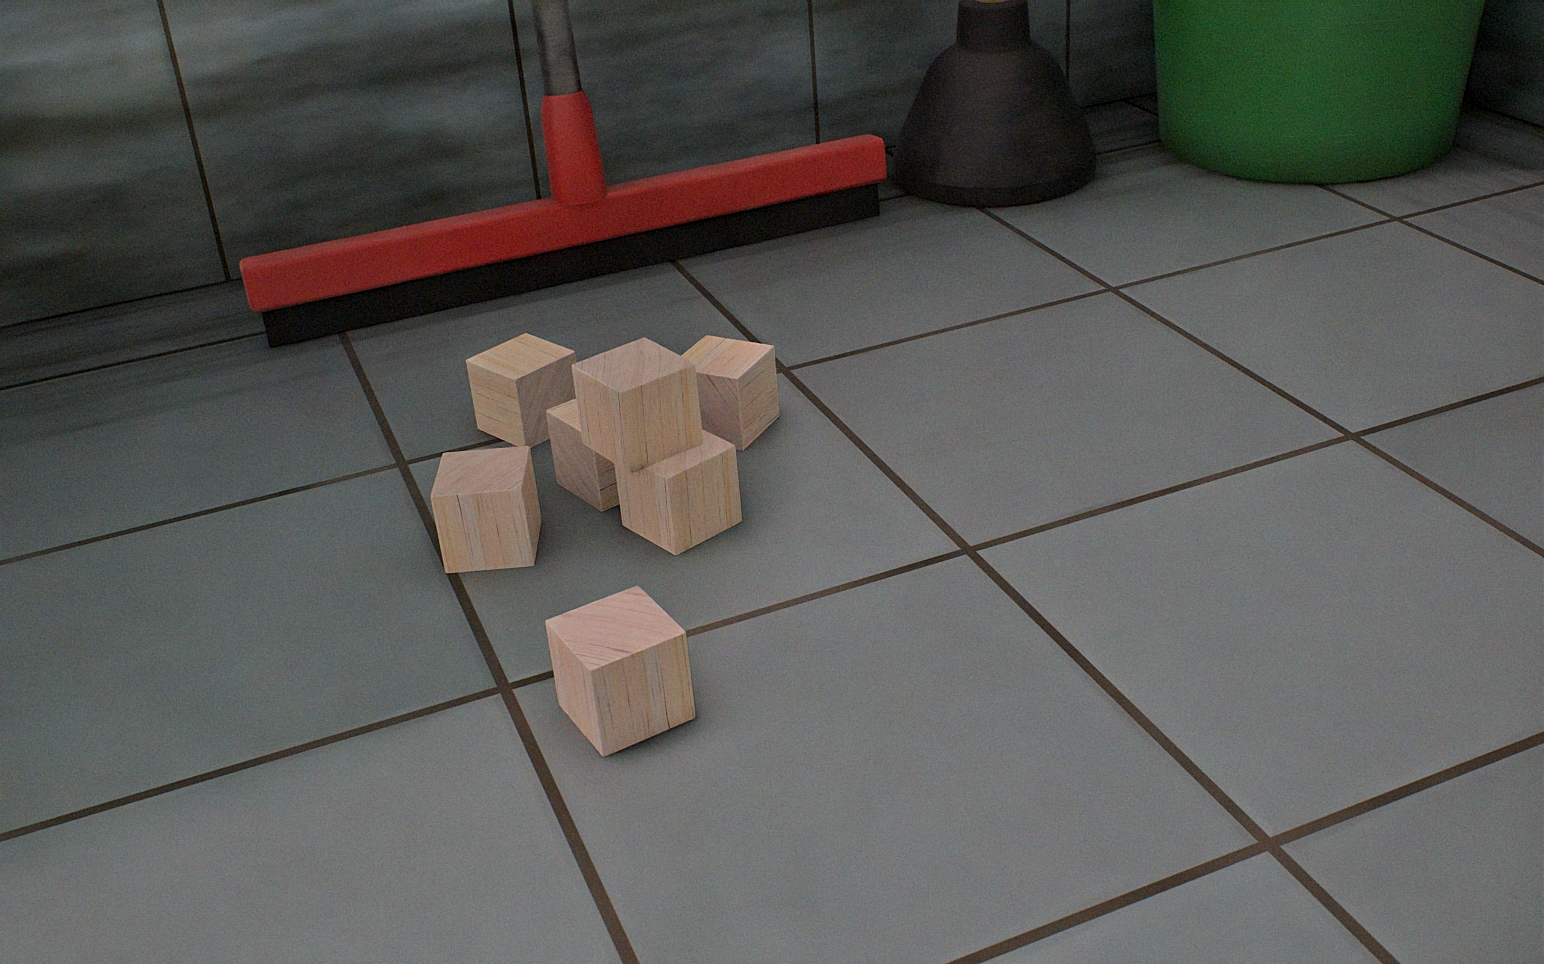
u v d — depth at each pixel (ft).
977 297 3.002
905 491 2.397
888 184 3.568
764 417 2.584
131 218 3.176
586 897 1.703
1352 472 2.365
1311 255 3.076
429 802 1.852
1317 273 3.000
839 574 2.213
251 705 2.036
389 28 3.223
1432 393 2.562
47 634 2.207
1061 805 1.781
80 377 2.939
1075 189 3.443
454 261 3.053
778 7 3.532
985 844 1.735
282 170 3.254
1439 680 1.930
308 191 3.291
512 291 3.139
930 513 2.338
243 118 3.183
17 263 3.127
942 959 1.597
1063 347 2.793
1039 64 3.394
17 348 3.073
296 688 2.062
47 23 2.977
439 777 1.890
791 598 2.169
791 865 1.725
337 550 2.352
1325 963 1.562
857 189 3.357
